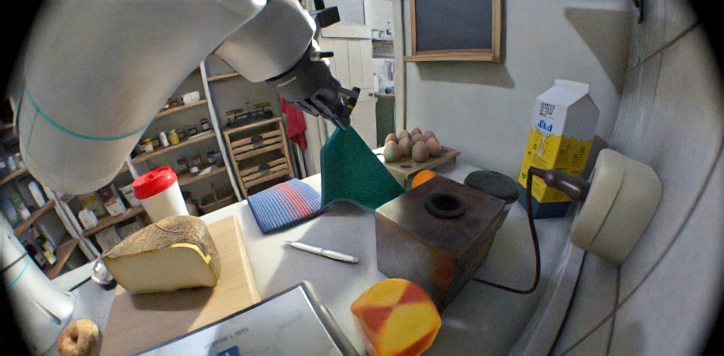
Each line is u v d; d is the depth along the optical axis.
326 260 0.315
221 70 1.511
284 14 0.142
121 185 1.157
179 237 0.188
